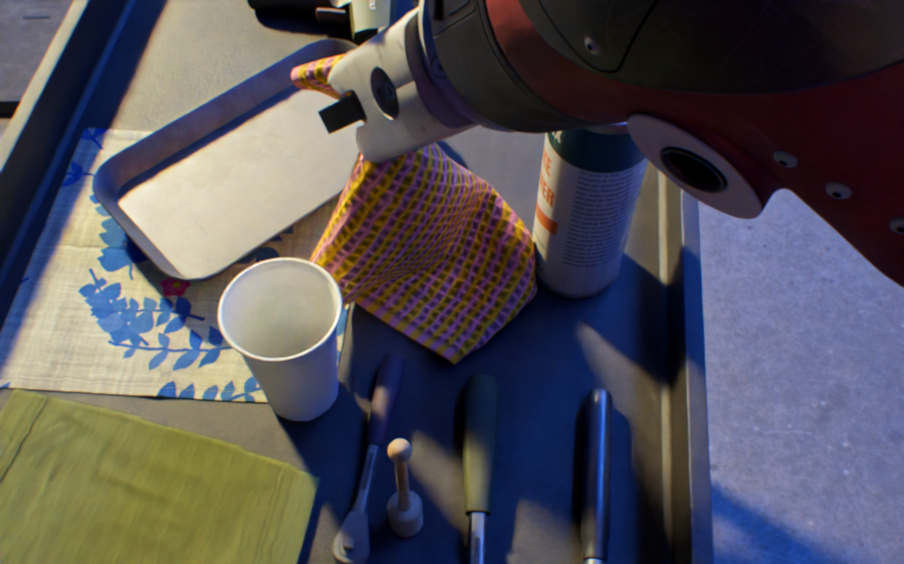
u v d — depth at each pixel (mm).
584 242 593
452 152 722
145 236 651
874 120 197
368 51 360
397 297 641
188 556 537
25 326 626
